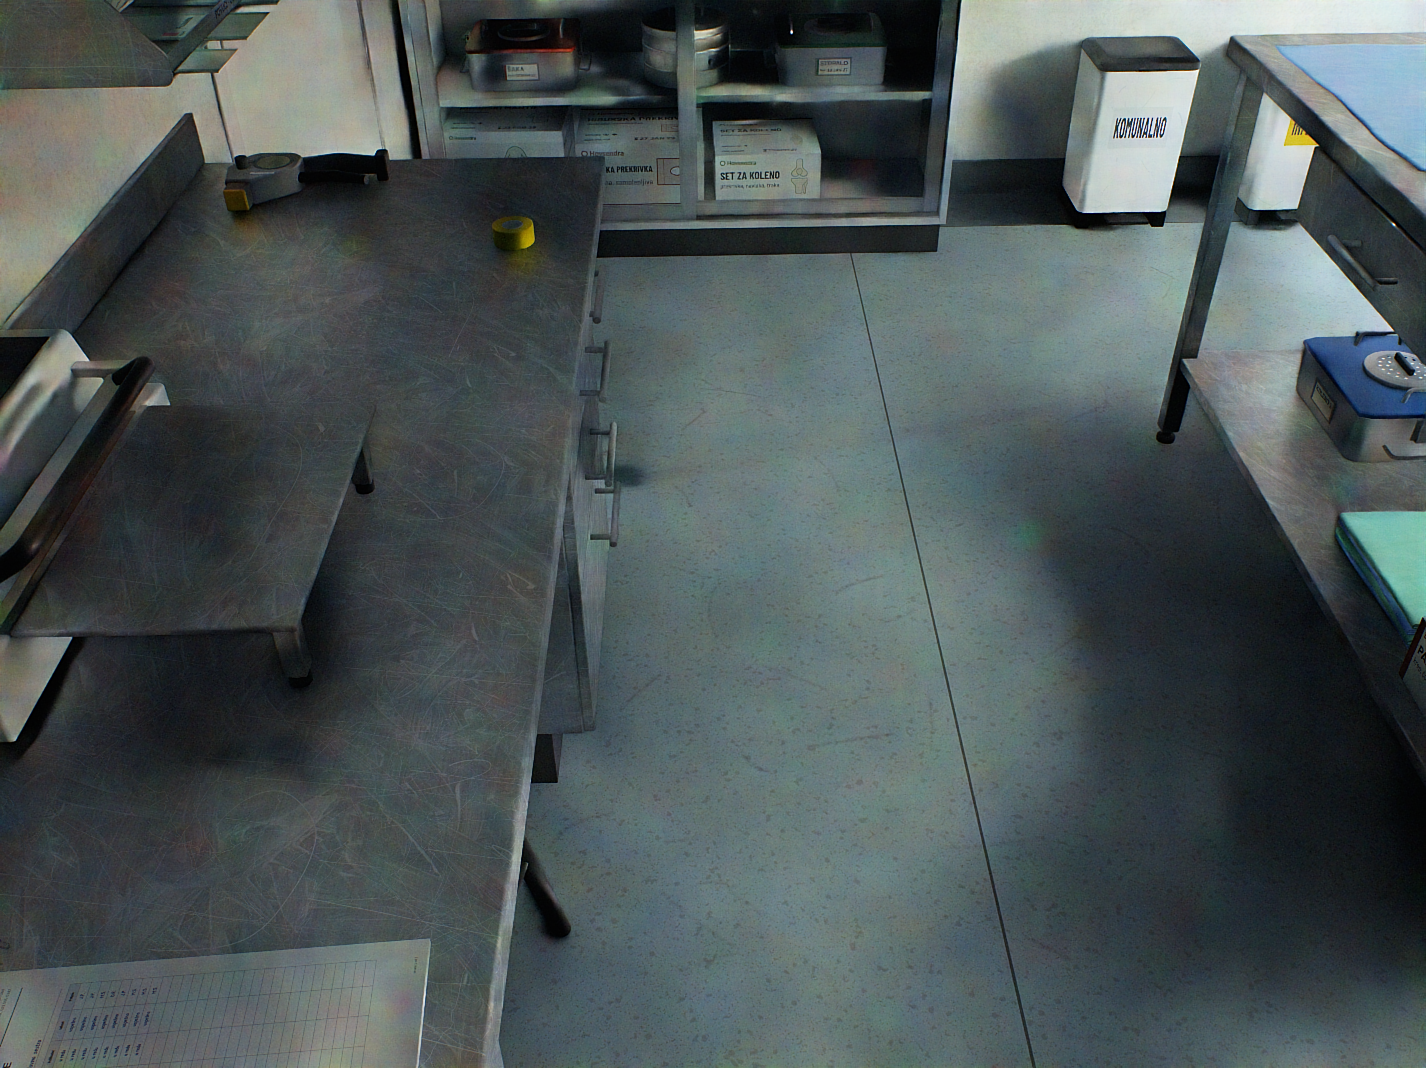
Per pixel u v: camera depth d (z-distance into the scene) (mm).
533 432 1415
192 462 1222
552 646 2002
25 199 1518
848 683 2374
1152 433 3013
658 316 3492
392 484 1341
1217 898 1993
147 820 994
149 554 1112
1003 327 3420
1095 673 2387
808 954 1924
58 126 1599
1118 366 3254
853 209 3694
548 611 1206
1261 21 3813
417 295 1673
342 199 1918
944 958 1916
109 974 881
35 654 1078
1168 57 3602
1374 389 2511
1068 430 3027
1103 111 3667
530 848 1804
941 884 2020
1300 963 1902
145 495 1181
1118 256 3742
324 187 1954
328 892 939
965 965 1906
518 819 995
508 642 1148
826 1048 1805
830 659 2425
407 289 1687
